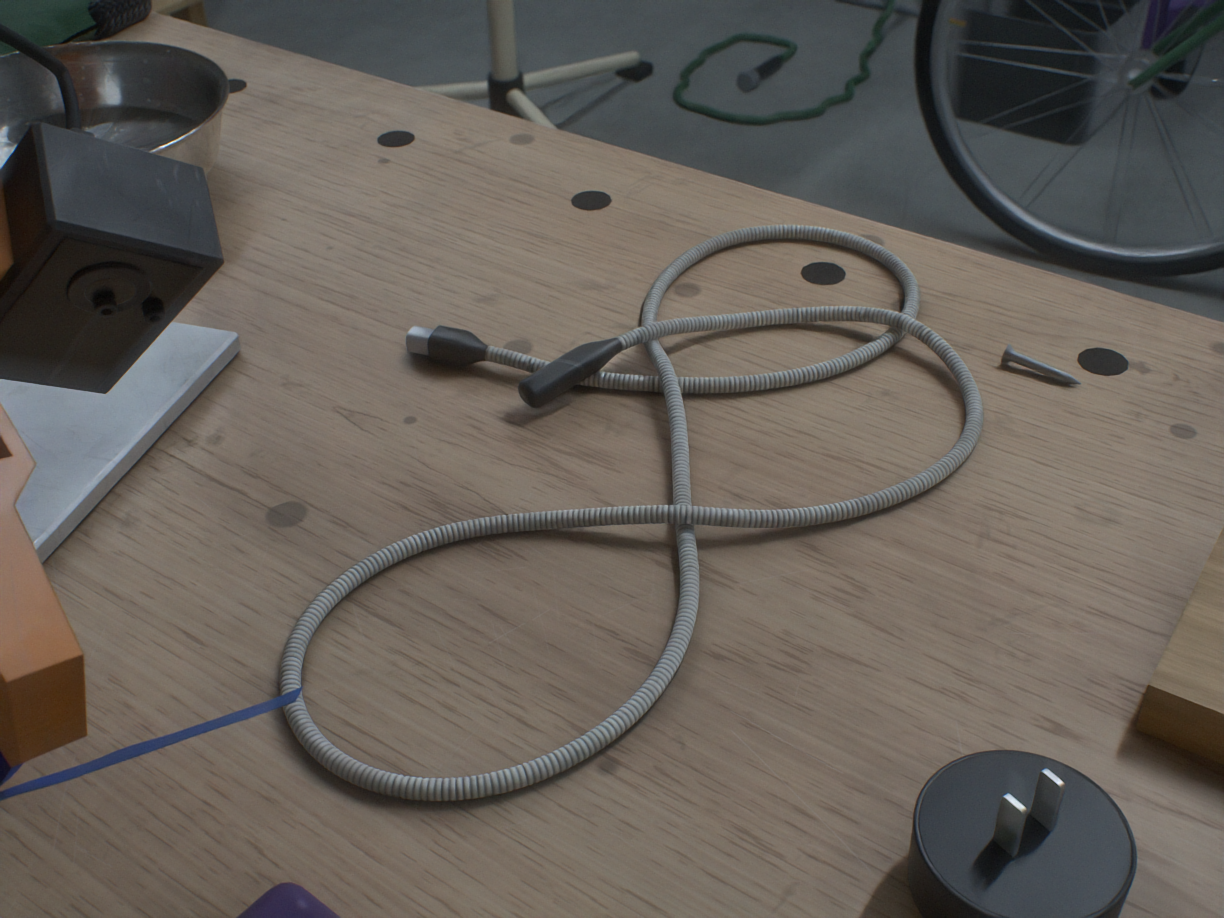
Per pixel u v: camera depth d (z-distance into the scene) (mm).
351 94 748
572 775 387
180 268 353
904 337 554
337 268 606
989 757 358
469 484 488
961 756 390
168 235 348
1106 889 327
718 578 448
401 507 479
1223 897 353
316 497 484
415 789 378
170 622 438
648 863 364
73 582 453
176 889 361
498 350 536
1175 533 460
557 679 415
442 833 373
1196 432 502
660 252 610
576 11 3295
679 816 376
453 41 3168
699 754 392
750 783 384
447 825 375
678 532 458
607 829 373
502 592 445
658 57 3071
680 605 431
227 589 449
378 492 486
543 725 402
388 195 657
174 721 406
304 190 663
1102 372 532
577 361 519
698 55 3075
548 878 361
